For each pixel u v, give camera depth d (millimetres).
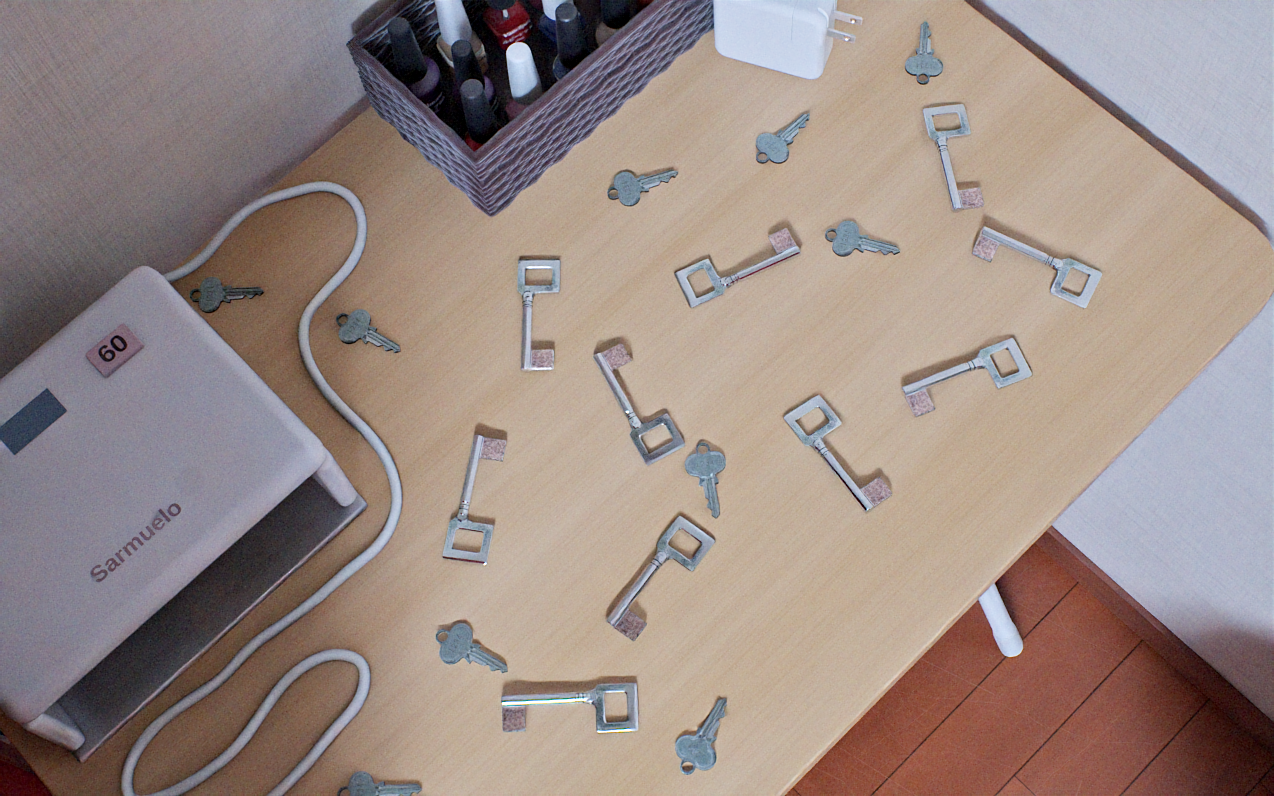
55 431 861
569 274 972
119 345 874
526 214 989
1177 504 1327
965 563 892
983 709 1554
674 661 882
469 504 918
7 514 845
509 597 901
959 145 987
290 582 913
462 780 866
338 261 986
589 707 876
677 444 925
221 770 876
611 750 867
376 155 1011
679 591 896
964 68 1007
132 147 918
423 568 911
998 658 1571
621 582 900
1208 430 1203
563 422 938
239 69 939
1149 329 935
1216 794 1511
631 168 996
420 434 941
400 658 893
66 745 865
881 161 987
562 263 975
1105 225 962
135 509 842
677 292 963
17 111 835
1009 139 987
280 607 908
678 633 888
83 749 880
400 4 969
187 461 850
